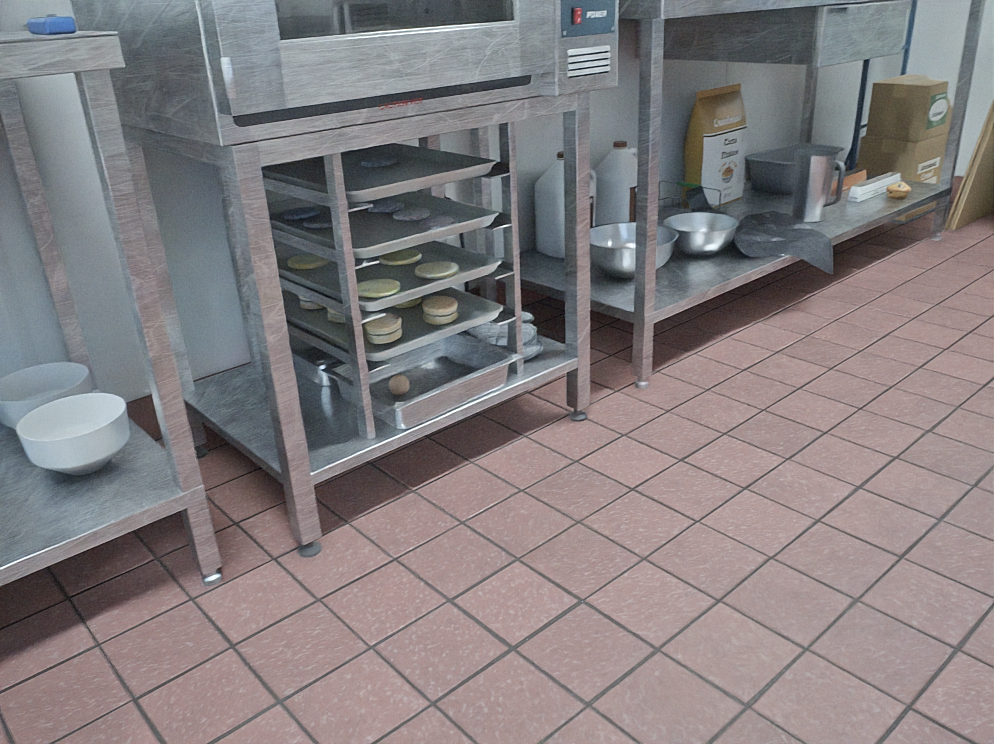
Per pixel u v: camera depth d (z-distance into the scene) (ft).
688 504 5.309
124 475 4.659
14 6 4.976
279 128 4.027
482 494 5.524
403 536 5.137
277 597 4.665
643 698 3.895
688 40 7.876
